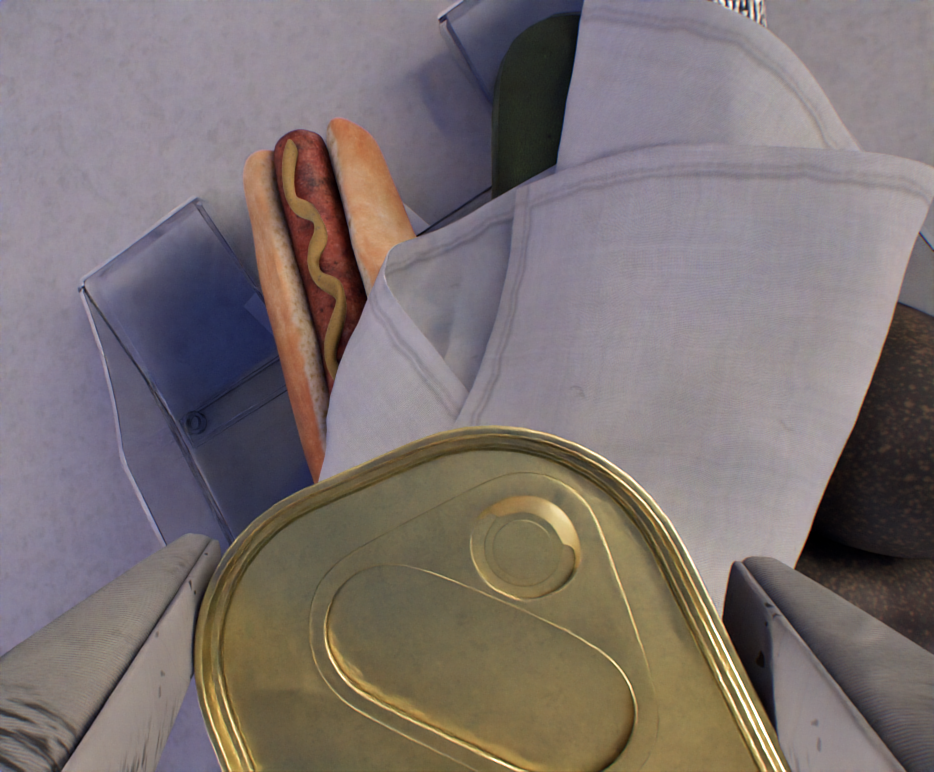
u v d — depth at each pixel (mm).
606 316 204
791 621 78
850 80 267
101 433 358
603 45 220
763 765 80
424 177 314
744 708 81
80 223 367
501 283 253
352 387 249
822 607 79
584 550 83
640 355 195
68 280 367
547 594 85
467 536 86
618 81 215
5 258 380
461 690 87
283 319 280
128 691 72
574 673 84
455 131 311
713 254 193
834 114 203
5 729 65
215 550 100
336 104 328
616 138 214
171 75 355
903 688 66
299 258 282
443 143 312
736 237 192
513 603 84
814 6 272
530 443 87
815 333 180
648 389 191
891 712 63
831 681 68
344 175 273
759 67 195
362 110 324
